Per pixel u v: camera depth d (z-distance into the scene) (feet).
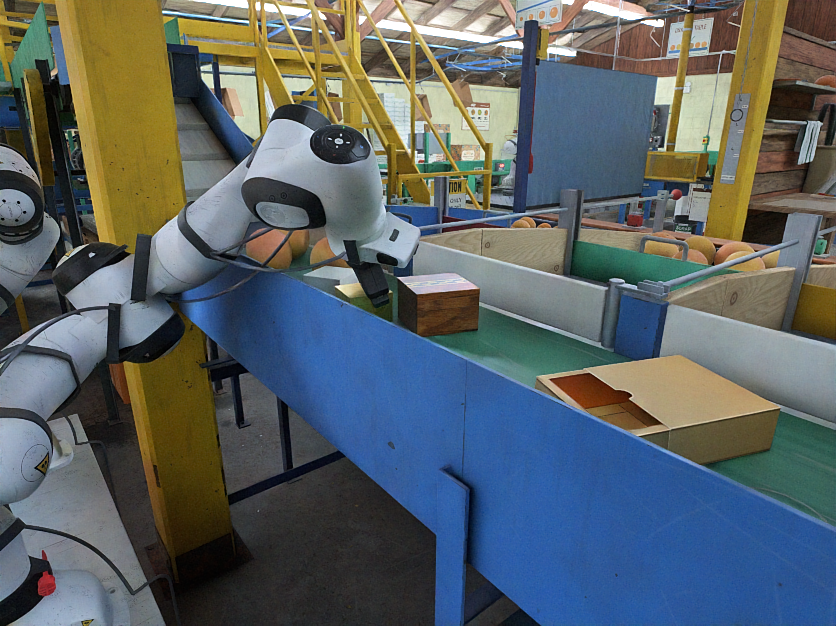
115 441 7.659
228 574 5.373
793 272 3.467
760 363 2.075
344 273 3.317
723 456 1.717
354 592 5.177
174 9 25.114
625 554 1.342
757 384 2.099
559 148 12.443
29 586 2.259
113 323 2.703
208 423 4.992
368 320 2.103
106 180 3.959
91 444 7.578
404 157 13.751
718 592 1.161
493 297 3.169
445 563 1.924
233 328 3.476
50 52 6.176
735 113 11.079
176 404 4.749
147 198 4.168
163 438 4.754
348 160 2.010
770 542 1.051
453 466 1.852
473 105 42.363
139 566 2.927
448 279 2.920
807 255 3.417
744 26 10.633
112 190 4.001
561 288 2.762
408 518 6.183
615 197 14.527
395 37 32.823
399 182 10.004
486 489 1.733
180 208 4.342
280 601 5.068
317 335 2.497
